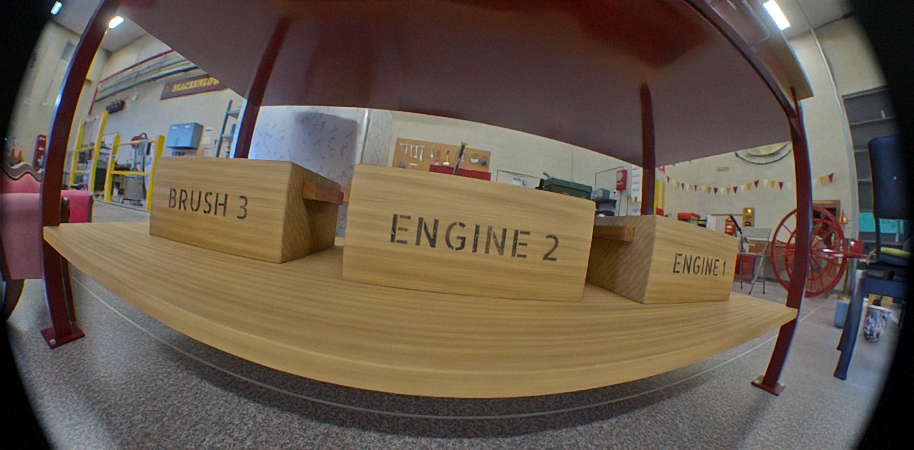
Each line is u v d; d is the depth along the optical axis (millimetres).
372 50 442
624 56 333
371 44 421
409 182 305
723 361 452
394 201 304
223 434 180
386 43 418
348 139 974
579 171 4839
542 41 361
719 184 4908
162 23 192
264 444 198
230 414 218
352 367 134
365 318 200
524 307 292
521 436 306
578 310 294
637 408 345
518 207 321
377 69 519
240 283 204
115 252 142
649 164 819
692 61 265
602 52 344
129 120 3569
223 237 296
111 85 3140
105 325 193
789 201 2672
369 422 303
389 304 245
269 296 195
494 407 380
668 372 460
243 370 322
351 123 972
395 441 275
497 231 319
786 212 2764
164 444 110
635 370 158
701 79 293
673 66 301
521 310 279
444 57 459
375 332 177
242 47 365
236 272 232
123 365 160
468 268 317
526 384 146
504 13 311
